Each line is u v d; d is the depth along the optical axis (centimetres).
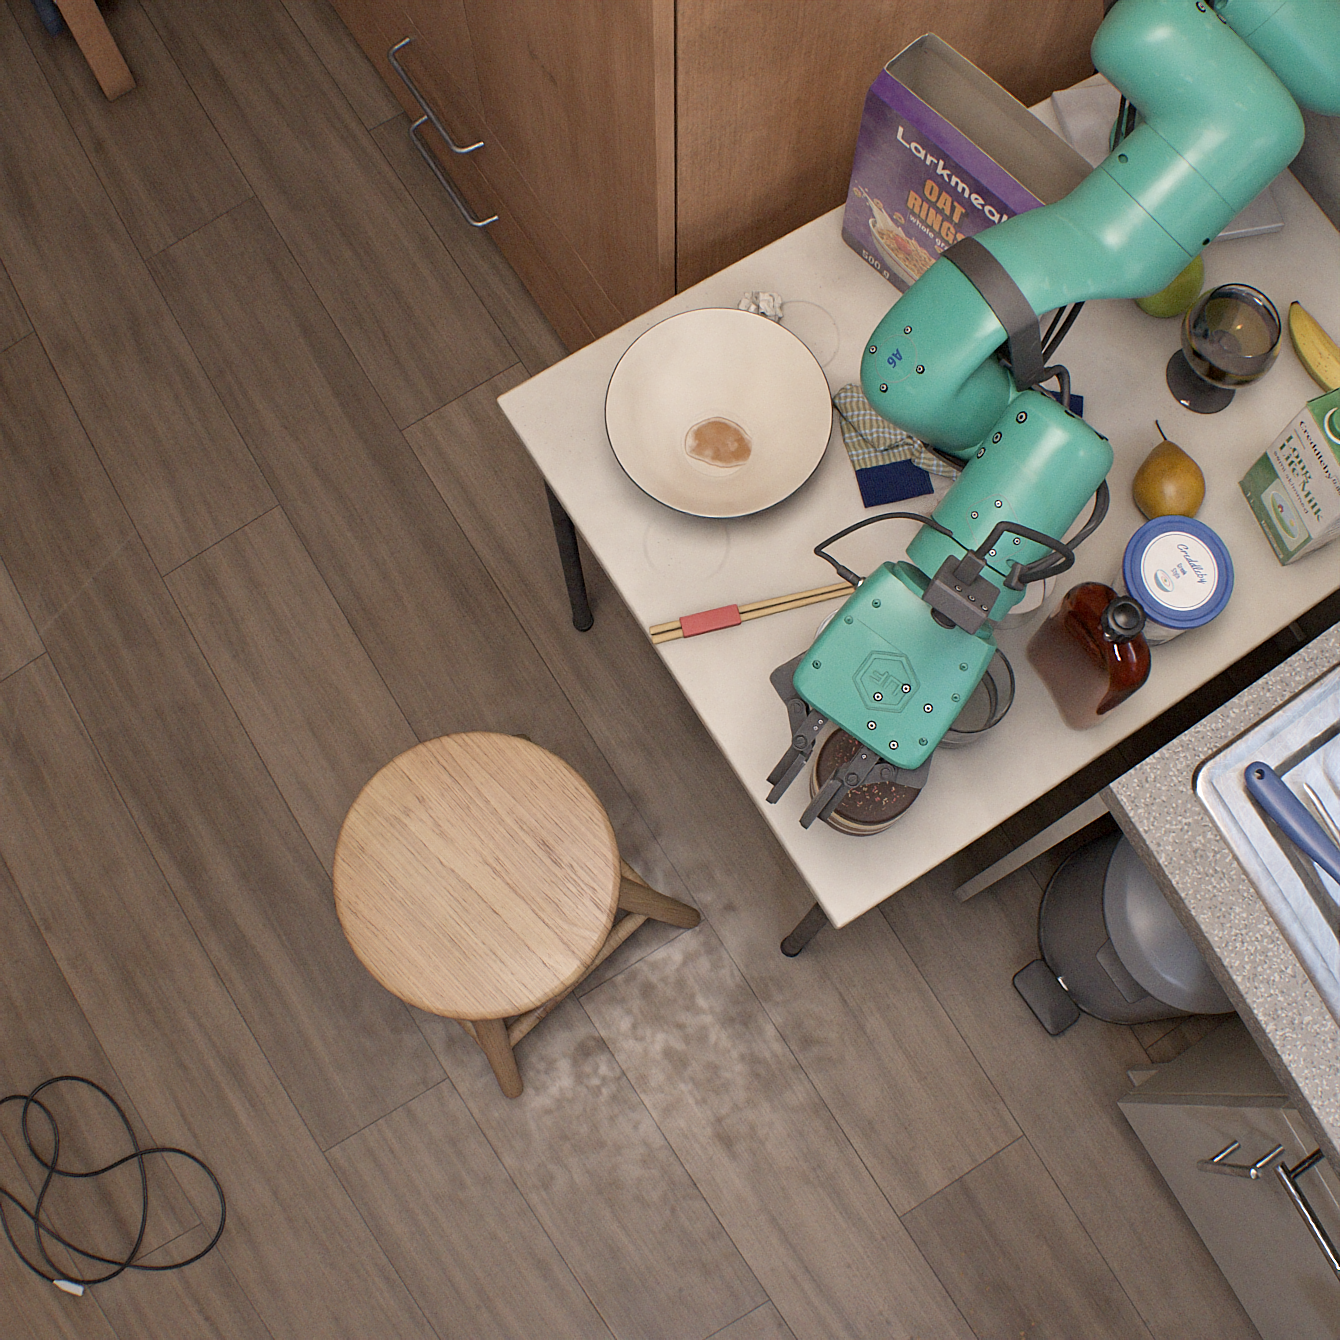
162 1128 206.2
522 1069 208.2
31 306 232.1
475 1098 207.3
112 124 239.0
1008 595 103.4
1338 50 97.3
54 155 237.9
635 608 144.6
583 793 170.4
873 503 146.1
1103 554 145.5
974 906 212.5
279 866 213.9
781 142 145.3
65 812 215.4
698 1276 202.2
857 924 212.1
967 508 102.0
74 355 230.1
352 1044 208.8
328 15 242.8
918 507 146.5
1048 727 142.1
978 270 97.9
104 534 224.0
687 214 148.3
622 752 217.1
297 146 237.4
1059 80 165.8
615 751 217.1
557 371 149.5
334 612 221.3
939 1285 201.7
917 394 100.2
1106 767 216.4
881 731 106.3
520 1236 203.4
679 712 218.2
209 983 210.5
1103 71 96.5
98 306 231.8
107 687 219.2
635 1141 206.1
